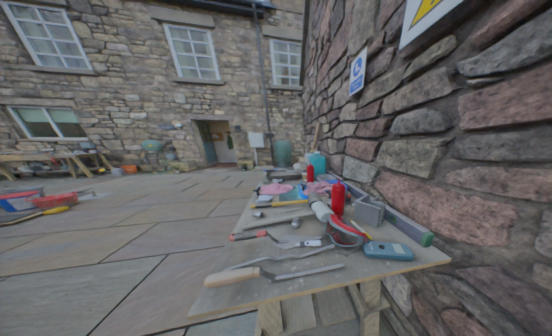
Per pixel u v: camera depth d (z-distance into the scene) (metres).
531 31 0.253
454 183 0.399
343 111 1.014
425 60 0.433
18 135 3.698
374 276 0.336
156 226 1.596
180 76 3.994
